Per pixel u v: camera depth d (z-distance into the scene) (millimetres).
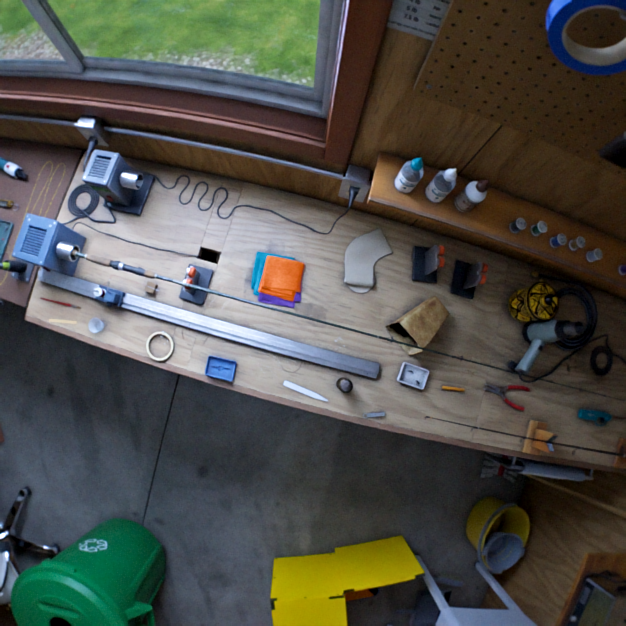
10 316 2042
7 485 1898
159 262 1170
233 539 1885
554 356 1136
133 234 1182
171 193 1201
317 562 1789
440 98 567
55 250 1029
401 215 1145
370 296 1159
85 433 1956
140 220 1189
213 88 849
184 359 1131
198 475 1934
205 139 986
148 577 1572
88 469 1927
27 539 1755
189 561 1862
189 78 854
